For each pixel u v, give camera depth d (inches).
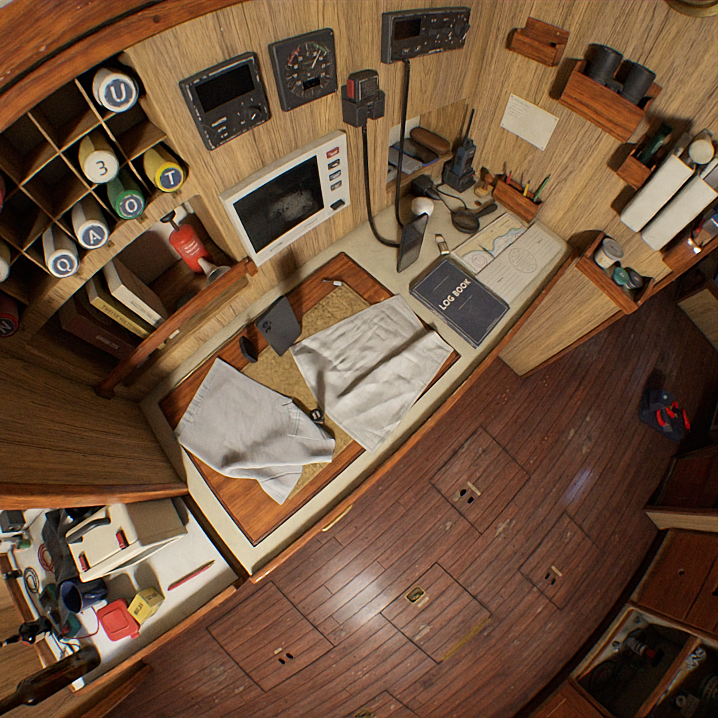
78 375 17.76
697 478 38.39
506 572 44.91
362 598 44.58
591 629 38.24
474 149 29.55
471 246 30.47
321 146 18.98
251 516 21.88
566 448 52.57
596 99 15.82
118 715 30.89
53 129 9.52
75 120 10.19
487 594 43.64
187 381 26.08
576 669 32.41
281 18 10.62
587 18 12.61
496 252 30.17
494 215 32.45
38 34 4.09
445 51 18.00
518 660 37.79
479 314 27.02
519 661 37.68
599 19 12.02
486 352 26.34
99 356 22.09
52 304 13.13
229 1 8.29
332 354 26.42
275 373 26.00
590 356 59.35
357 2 11.84
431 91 22.16
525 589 43.31
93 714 20.32
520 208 31.33
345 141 20.02
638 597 35.06
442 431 55.12
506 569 45.12
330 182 22.51
